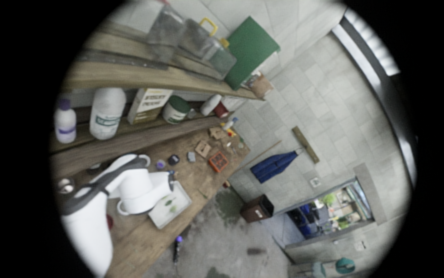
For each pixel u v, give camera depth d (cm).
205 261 156.7
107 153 38.5
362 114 158.0
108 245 17.8
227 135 198.0
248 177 262.6
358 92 151.6
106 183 23.0
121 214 61.0
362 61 131.1
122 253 51.4
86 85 14.6
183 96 84.8
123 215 61.5
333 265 253.5
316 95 175.8
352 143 175.1
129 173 30.8
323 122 183.5
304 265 285.5
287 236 334.3
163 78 28.0
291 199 242.8
